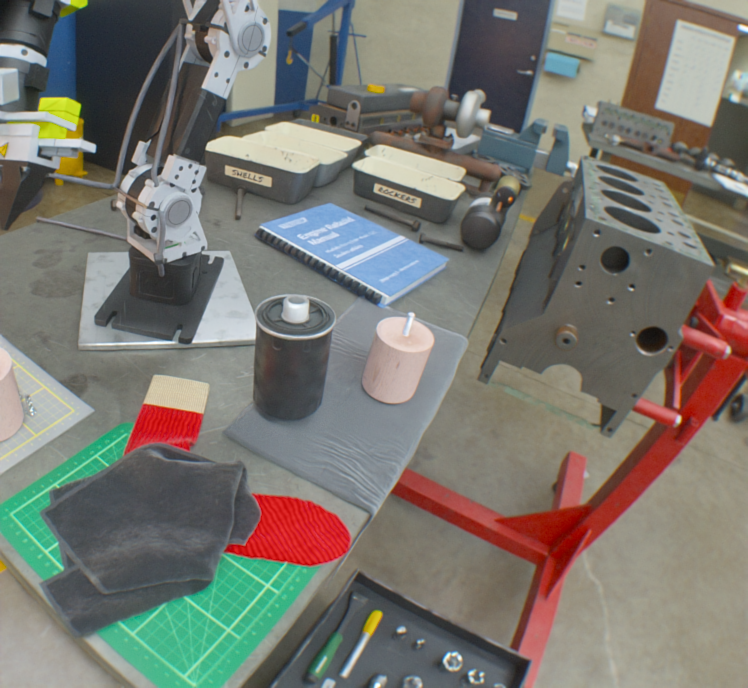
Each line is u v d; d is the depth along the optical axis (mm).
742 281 527
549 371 1714
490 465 1317
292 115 5433
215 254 789
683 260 449
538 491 1204
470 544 1072
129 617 292
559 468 1169
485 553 1040
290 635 883
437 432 1459
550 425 1449
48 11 397
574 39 3777
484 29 4520
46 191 3087
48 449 441
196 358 580
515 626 834
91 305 645
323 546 354
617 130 2193
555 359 603
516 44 4352
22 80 399
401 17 4990
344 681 578
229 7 507
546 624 711
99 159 3534
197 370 561
